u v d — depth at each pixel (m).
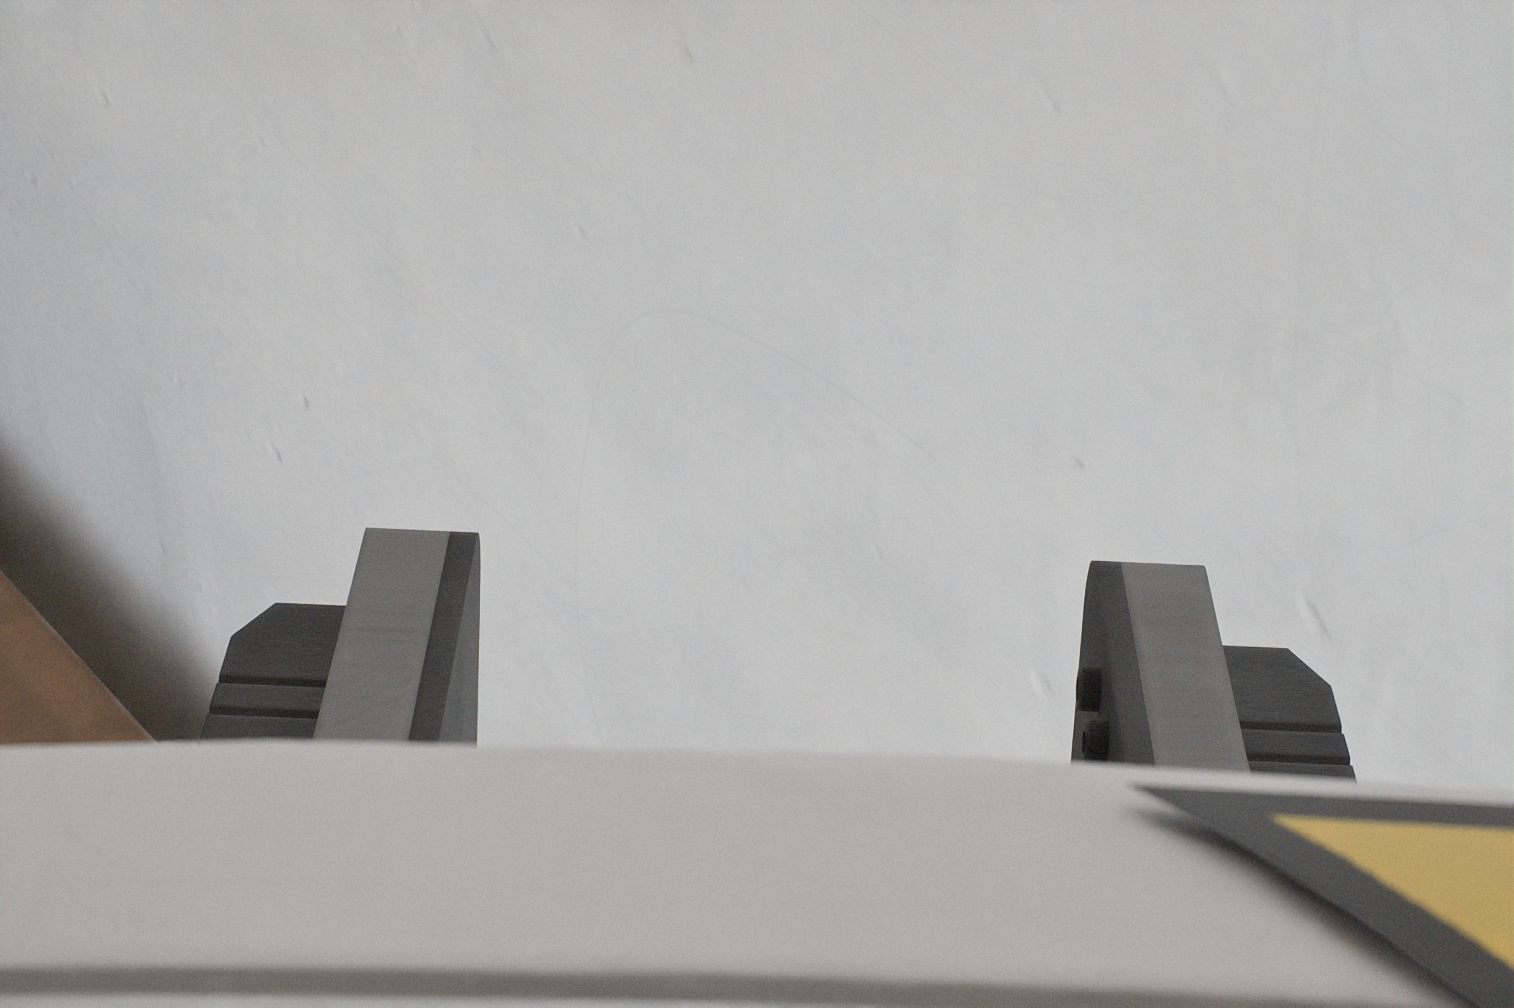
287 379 0.537
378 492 0.528
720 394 0.446
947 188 0.395
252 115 0.514
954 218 0.396
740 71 0.417
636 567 0.478
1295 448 0.366
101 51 0.544
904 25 0.390
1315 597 0.373
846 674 0.448
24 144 0.578
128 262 0.564
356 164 0.496
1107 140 0.371
